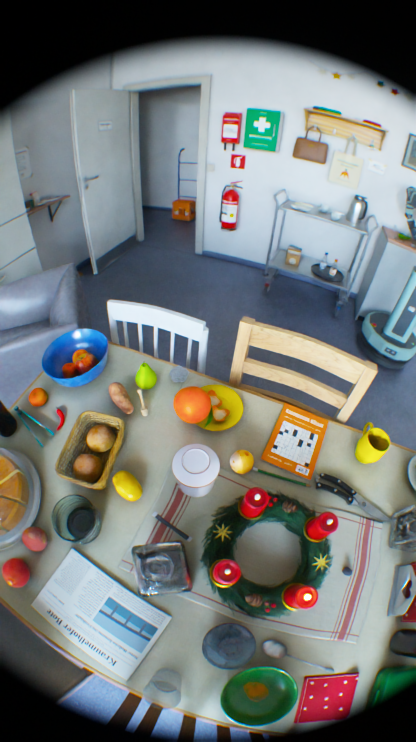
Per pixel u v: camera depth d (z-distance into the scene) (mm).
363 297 2296
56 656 438
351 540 599
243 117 1748
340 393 805
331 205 2119
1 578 462
